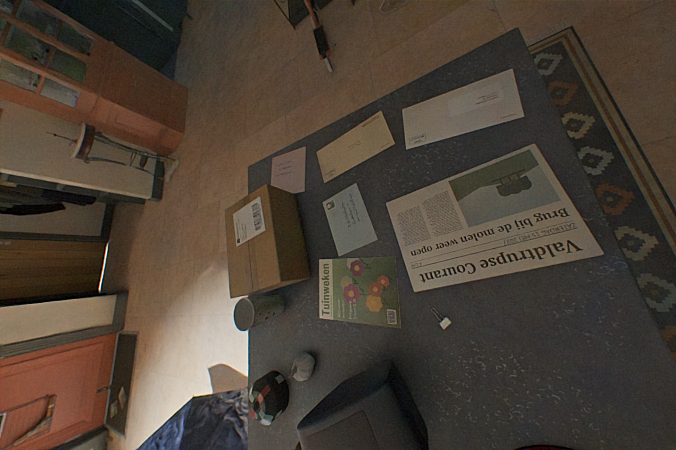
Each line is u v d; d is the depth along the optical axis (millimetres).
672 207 754
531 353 318
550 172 337
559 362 302
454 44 1262
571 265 313
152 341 2449
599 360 284
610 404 274
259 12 2528
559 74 981
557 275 319
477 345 352
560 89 970
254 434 547
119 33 3456
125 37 3520
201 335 2005
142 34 3535
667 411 252
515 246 343
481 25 1202
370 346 438
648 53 853
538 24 1063
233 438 1309
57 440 2378
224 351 1806
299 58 1987
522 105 378
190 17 3637
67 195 3043
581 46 959
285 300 572
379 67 1507
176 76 3593
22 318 2276
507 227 352
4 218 3027
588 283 301
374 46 1563
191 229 2445
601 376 281
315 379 488
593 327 292
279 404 486
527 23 1088
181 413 1450
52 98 2307
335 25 1816
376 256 466
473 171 392
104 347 2828
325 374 478
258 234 508
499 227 358
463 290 375
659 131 803
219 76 2769
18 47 2183
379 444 290
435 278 393
